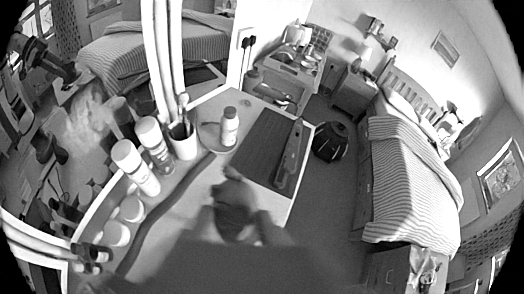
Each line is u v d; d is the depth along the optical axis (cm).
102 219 23.4
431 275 41.3
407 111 147.7
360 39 161.1
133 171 23.3
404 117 152.9
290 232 105.4
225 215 10.8
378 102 166.3
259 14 66.5
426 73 134.5
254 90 64.9
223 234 11.5
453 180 83.5
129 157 21.0
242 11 53.0
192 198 35.8
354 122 209.2
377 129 128.6
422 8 81.9
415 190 77.1
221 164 43.1
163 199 33.5
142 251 24.8
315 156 153.5
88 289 11.2
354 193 136.8
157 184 32.8
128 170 22.3
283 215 38.3
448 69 105.8
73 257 13.0
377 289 64.8
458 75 97.1
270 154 48.4
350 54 182.1
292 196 41.7
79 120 14.8
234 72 79.0
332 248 101.9
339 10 147.3
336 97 196.7
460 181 136.3
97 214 23.5
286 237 8.8
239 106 58.6
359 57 168.7
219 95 60.0
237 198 11.0
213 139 47.4
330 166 150.2
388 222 72.2
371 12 128.6
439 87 131.1
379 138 125.4
